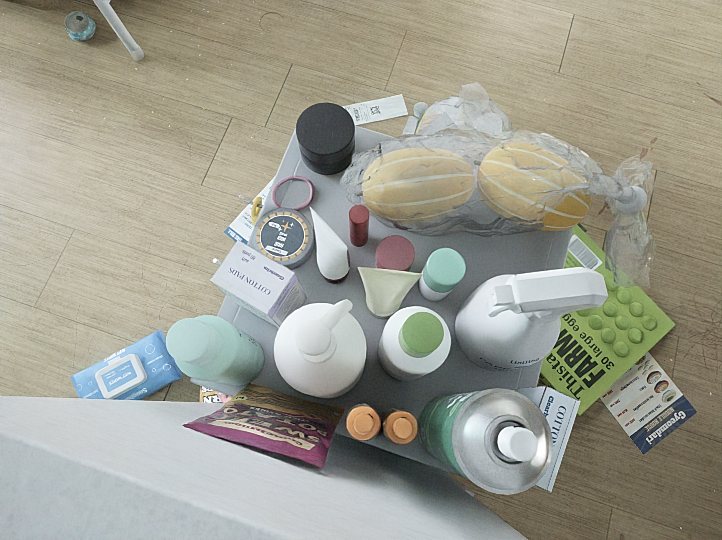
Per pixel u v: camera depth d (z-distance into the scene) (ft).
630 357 3.290
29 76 3.947
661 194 3.729
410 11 4.155
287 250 1.738
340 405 1.677
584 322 3.348
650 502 3.153
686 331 3.451
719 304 3.505
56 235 3.591
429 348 1.242
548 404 1.329
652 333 3.334
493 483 1.010
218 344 1.266
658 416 3.291
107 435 0.786
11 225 3.608
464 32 4.104
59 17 4.102
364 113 3.879
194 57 4.011
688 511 3.141
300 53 4.032
